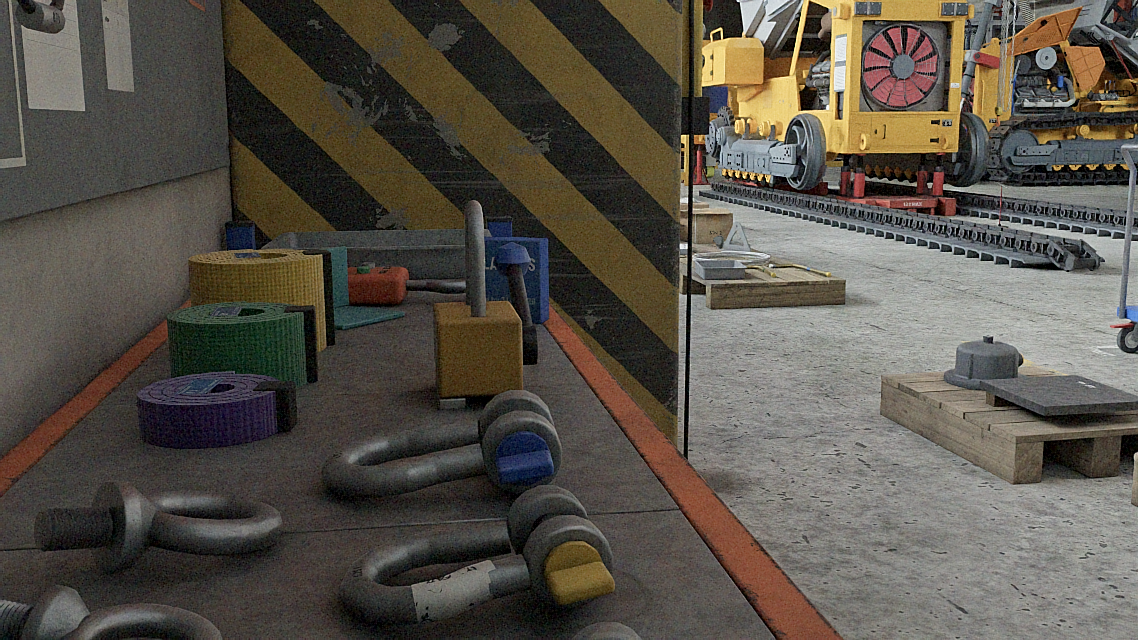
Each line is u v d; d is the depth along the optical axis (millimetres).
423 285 1343
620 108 1932
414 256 1507
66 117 885
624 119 1936
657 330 2011
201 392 762
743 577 525
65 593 428
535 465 600
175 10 1348
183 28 1396
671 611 488
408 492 622
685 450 2172
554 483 661
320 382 926
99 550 530
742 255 7227
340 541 572
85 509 520
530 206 1937
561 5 1887
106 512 522
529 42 1889
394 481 617
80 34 933
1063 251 7410
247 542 537
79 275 969
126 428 789
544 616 484
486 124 1901
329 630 472
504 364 835
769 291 6141
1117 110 17964
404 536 579
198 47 1499
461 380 832
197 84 1482
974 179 12456
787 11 13936
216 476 679
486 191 1921
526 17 1881
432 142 1893
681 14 1924
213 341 864
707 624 475
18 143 770
